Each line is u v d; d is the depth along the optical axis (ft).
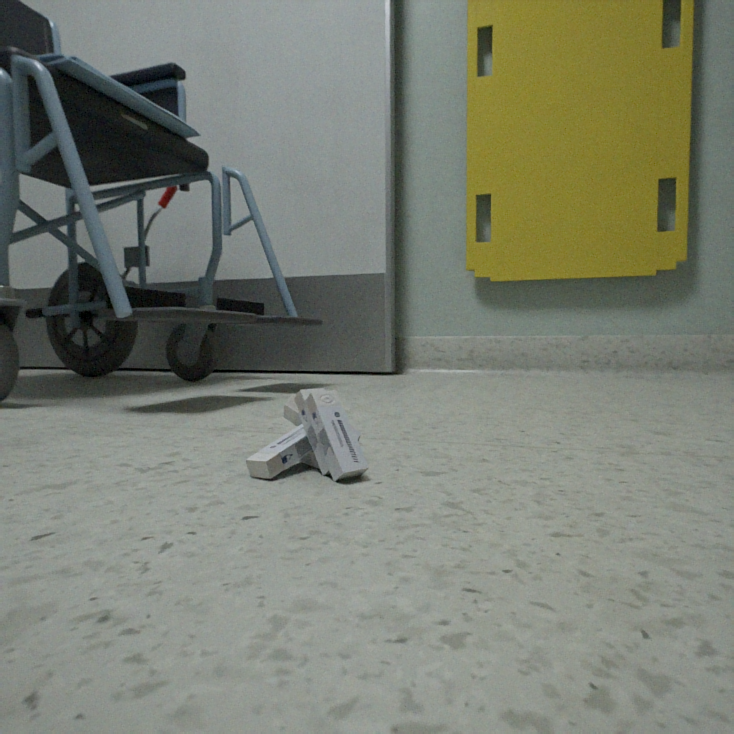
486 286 4.378
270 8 4.551
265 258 4.704
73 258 4.223
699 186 3.871
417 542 0.803
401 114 4.513
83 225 5.304
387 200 4.330
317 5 4.420
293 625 0.573
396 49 4.494
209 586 0.664
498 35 4.127
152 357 5.135
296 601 0.625
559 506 0.971
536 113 4.072
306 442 1.252
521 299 4.299
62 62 2.523
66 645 0.537
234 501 1.011
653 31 3.802
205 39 4.762
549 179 4.068
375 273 4.396
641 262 3.904
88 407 2.433
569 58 3.980
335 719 0.431
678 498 1.015
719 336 3.880
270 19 4.557
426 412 2.209
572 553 0.759
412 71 4.463
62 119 2.193
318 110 4.471
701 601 0.620
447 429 1.796
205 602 0.624
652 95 3.825
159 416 2.136
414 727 0.422
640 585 0.660
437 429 1.797
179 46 4.848
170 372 4.989
